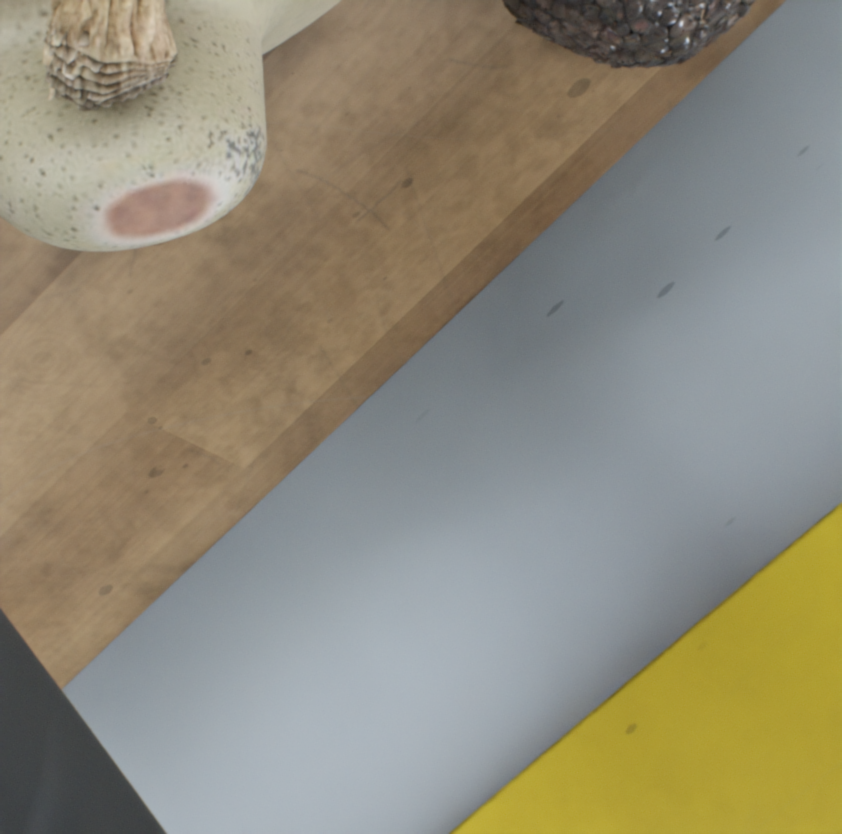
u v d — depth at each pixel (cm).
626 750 49.8
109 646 67.1
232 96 23.4
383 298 45.8
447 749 56.3
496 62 42.1
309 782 59.2
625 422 56.5
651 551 54.3
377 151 42.5
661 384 56.1
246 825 60.2
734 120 58.0
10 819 5.1
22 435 44.3
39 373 43.2
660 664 50.0
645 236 58.5
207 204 23.3
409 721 57.6
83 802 5.3
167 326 43.7
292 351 45.9
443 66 41.6
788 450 52.6
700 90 59.2
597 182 60.5
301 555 62.9
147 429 45.8
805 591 48.2
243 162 23.3
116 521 47.6
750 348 54.6
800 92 56.8
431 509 60.0
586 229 60.1
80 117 22.6
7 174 22.6
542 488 57.5
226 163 23.1
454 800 55.5
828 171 55.1
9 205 22.8
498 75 42.4
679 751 48.8
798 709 47.2
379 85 41.2
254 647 62.7
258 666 62.3
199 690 63.6
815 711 46.9
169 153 22.7
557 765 50.9
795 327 53.9
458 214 44.8
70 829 5.2
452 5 40.5
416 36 40.7
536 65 42.6
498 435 59.4
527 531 57.3
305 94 40.6
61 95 22.1
